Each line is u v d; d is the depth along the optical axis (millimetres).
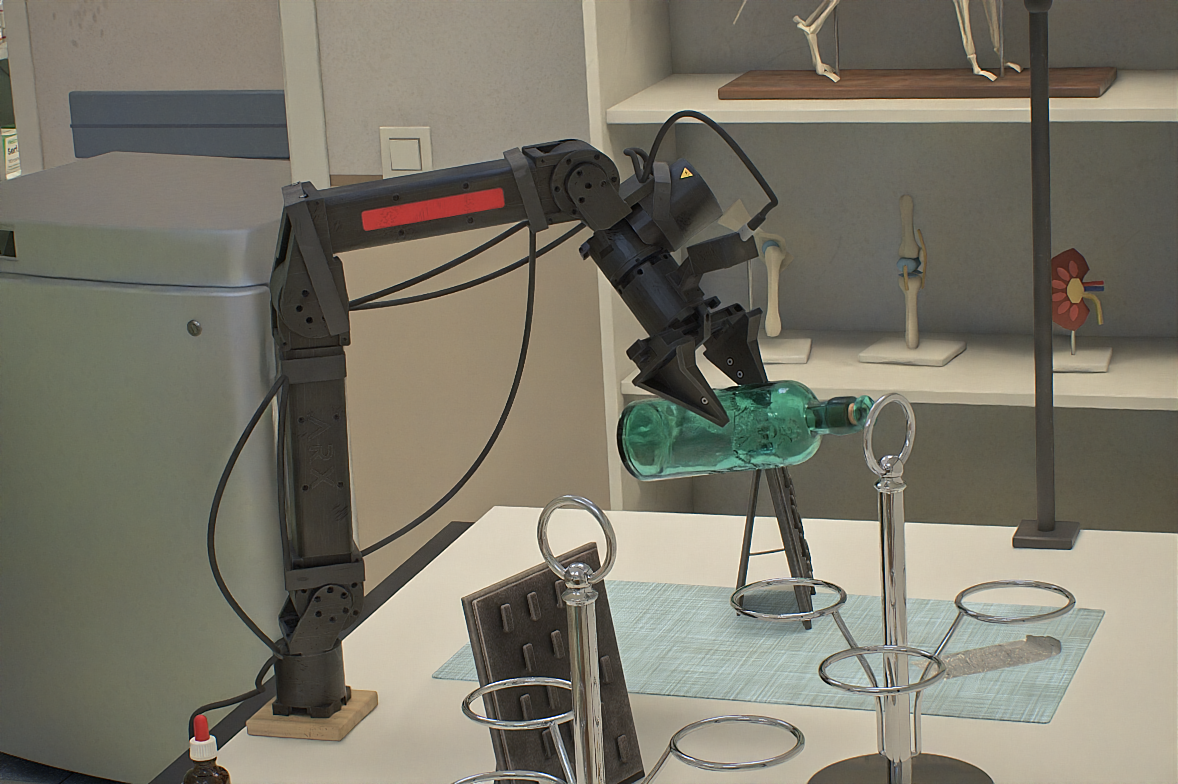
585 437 4113
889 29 3792
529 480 4161
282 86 5994
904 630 2167
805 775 2266
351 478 4243
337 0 4058
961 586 2698
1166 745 2285
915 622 2601
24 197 4629
